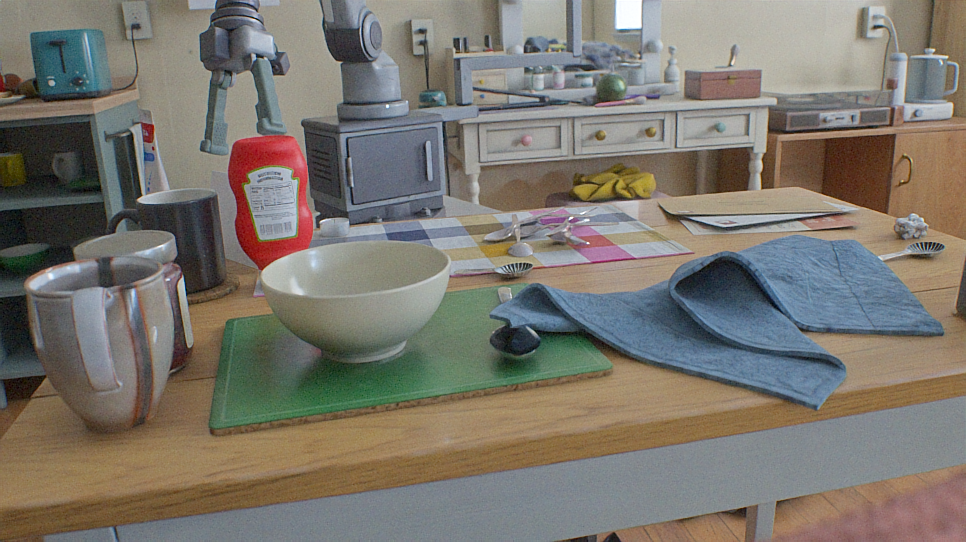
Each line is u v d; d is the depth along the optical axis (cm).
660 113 238.3
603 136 233.2
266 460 46.8
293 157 75.1
